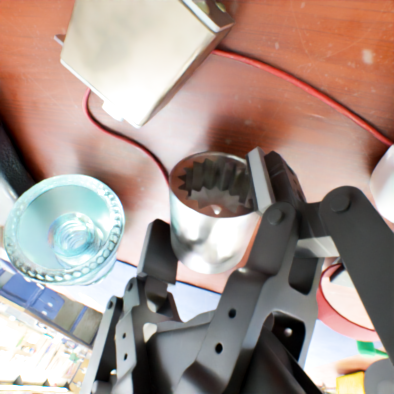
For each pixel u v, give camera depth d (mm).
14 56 118
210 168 121
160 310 113
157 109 89
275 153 93
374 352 210
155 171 148
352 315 201
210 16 61
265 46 83
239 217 90
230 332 51
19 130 163
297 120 99
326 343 262
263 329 63
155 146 134
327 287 180
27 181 187
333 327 129
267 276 55
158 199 166
